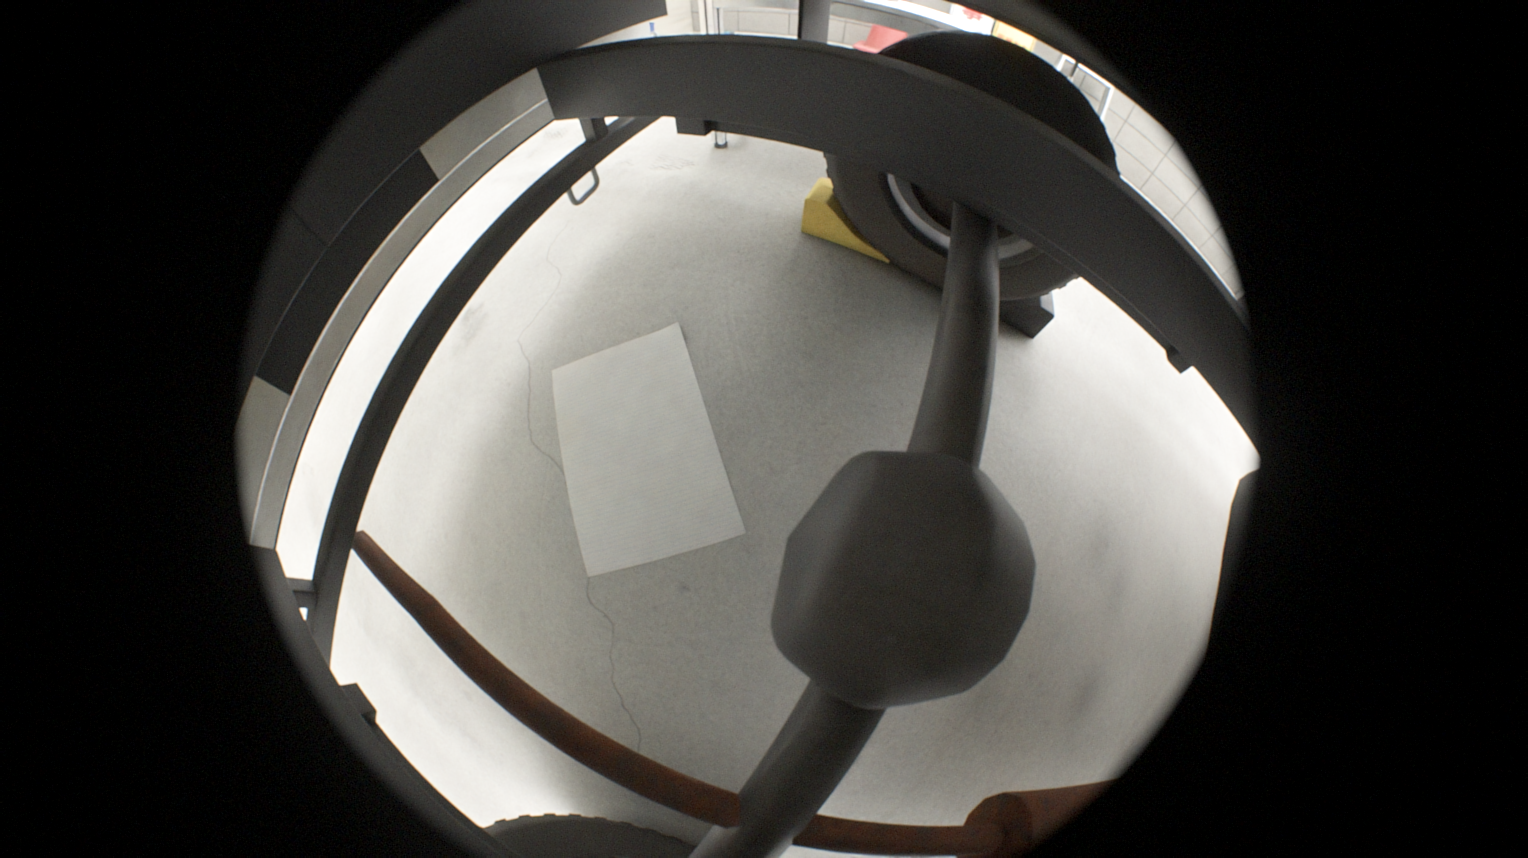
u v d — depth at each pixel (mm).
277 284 114
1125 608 423
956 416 268
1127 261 210
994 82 248
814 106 271
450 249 797
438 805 95
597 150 422
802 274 686
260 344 112
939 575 167
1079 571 470
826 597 189
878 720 200
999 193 258
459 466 567
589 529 532
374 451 276
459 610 473
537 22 203
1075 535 496
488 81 218
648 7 310
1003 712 394
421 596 235
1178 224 1050
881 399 596
